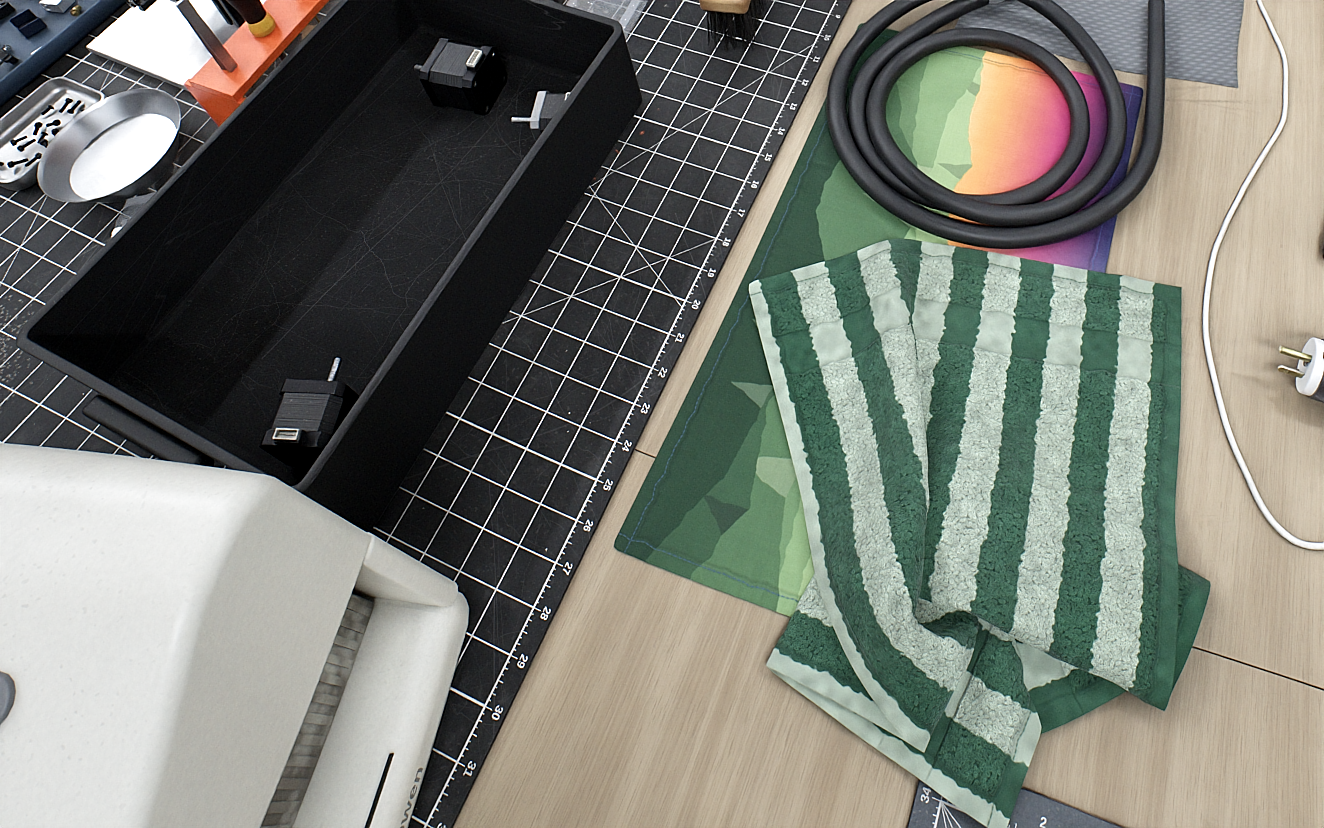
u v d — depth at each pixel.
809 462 0.526
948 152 0.689
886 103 0.706
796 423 0.543
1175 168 0.679
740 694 0.443
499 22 0.714
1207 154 0.687
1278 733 0.429
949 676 0.426
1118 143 0.676
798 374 0.565
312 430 0.486
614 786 0.414
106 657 0.256
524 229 0.584
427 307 0.501
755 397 0.558
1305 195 0.660
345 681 0.397
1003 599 0.449
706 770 0.420
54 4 0.771
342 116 0.694
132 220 0.535
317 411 0.494
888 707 0.425
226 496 0.284
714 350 0.579
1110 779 0.417
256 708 0.288
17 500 0.280
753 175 0.672
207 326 0.570
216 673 0.270
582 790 0.413
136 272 0.542
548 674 0.447
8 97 0.707
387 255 0.612
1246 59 0.754
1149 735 0.430
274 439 0.476
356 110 0.702
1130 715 0.436
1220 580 0.480
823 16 0.784
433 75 0.677
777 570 0.486
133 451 0.517
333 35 0.669
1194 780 0.416
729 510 0.509
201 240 0.586
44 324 0.491
